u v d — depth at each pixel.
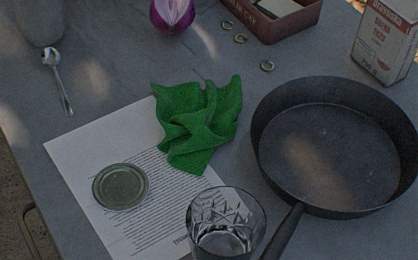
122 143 0.765
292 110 0.808
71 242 0.671
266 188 0.729
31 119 0.788
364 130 0.789
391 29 0.783
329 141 0.775
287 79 0.852
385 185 0.732
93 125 0.783
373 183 0.734
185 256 0.665
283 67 0.868
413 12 0.748
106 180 0.721
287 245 0.678
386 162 0.756
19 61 0.859
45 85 0.829
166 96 0.810
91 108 0.804
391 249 0.678
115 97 0.818
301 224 0.697
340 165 0.750
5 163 1.664
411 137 0.744
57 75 0.825
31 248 0.768
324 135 0.781
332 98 0.814
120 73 0.849
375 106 0.791
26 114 0.793
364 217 0.706
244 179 0.736
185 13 0.861
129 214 0.697
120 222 0.689
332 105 0.817
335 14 0.953
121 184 0.717
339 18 0.947
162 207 0.704
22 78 0.836
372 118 0.800
